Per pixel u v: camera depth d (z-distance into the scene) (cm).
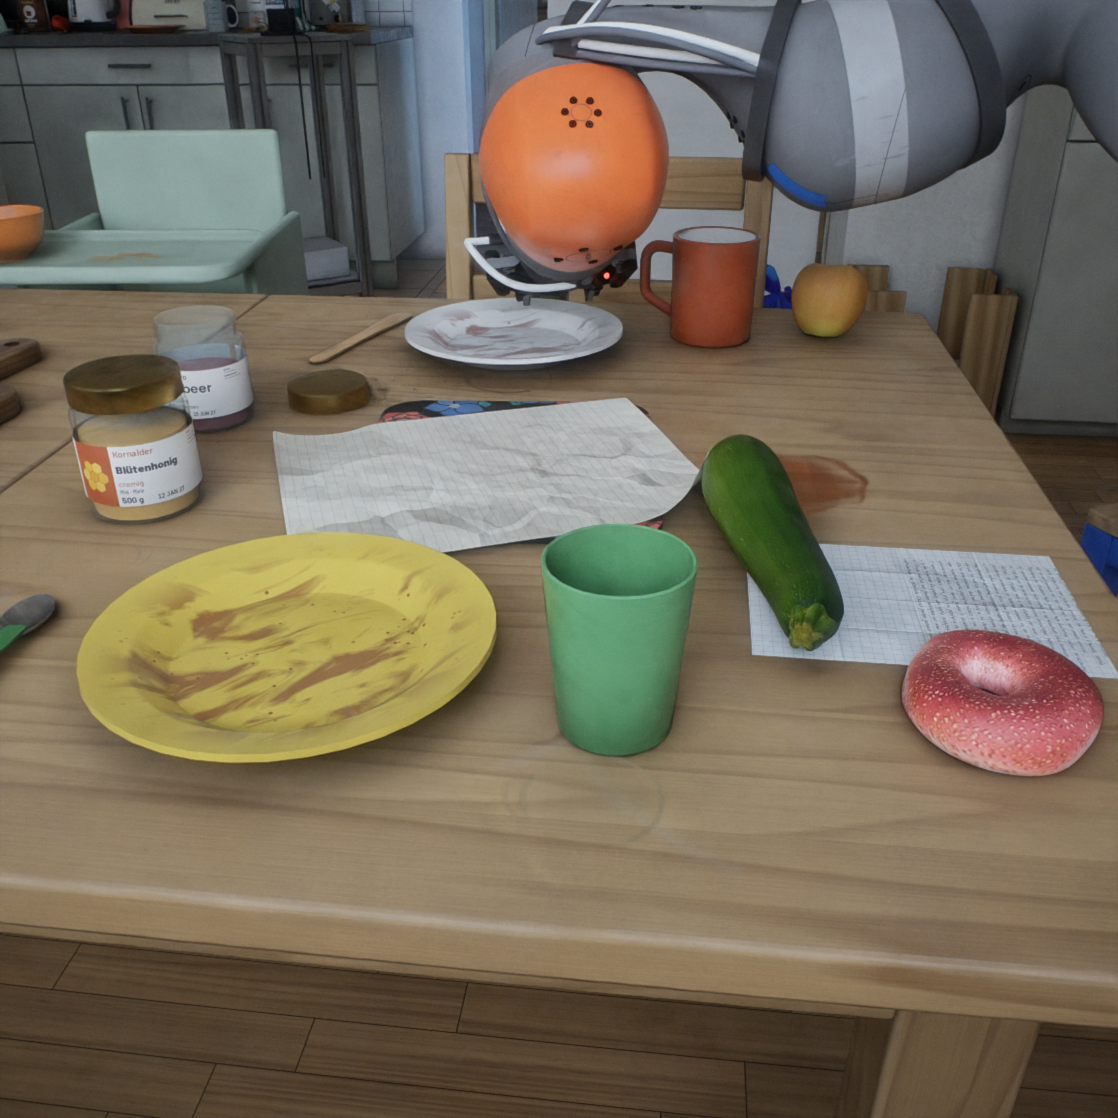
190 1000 123.1
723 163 124.9
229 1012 121.6
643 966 37.9
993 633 50.7
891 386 88.4
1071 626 55.3
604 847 41.3
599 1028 119.7
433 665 49.8
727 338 97.2
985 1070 48.7
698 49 64.4
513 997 123.4
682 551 45.5
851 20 64.9
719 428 80.2
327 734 44.4
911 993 37.0
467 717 48.7
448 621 53.0
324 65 365.8
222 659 52.1
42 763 45.8
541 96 67.3
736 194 126.3
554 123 66.1
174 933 40.1
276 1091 112.8
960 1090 49.5
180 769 45.5
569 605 42.5
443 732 47.7
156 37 367.7
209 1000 123.1
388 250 398.5
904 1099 50.3
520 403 83.8
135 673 49.2
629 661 43.1
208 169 173.4
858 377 90.5
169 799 43.8
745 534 58.0
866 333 101.9
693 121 315.3
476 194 131.6
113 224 177.8
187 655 52.4
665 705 45.6
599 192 66.6
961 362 272.1
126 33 372.8
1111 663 52.2
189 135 170.9
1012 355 270.4
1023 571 60.5
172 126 385.6
